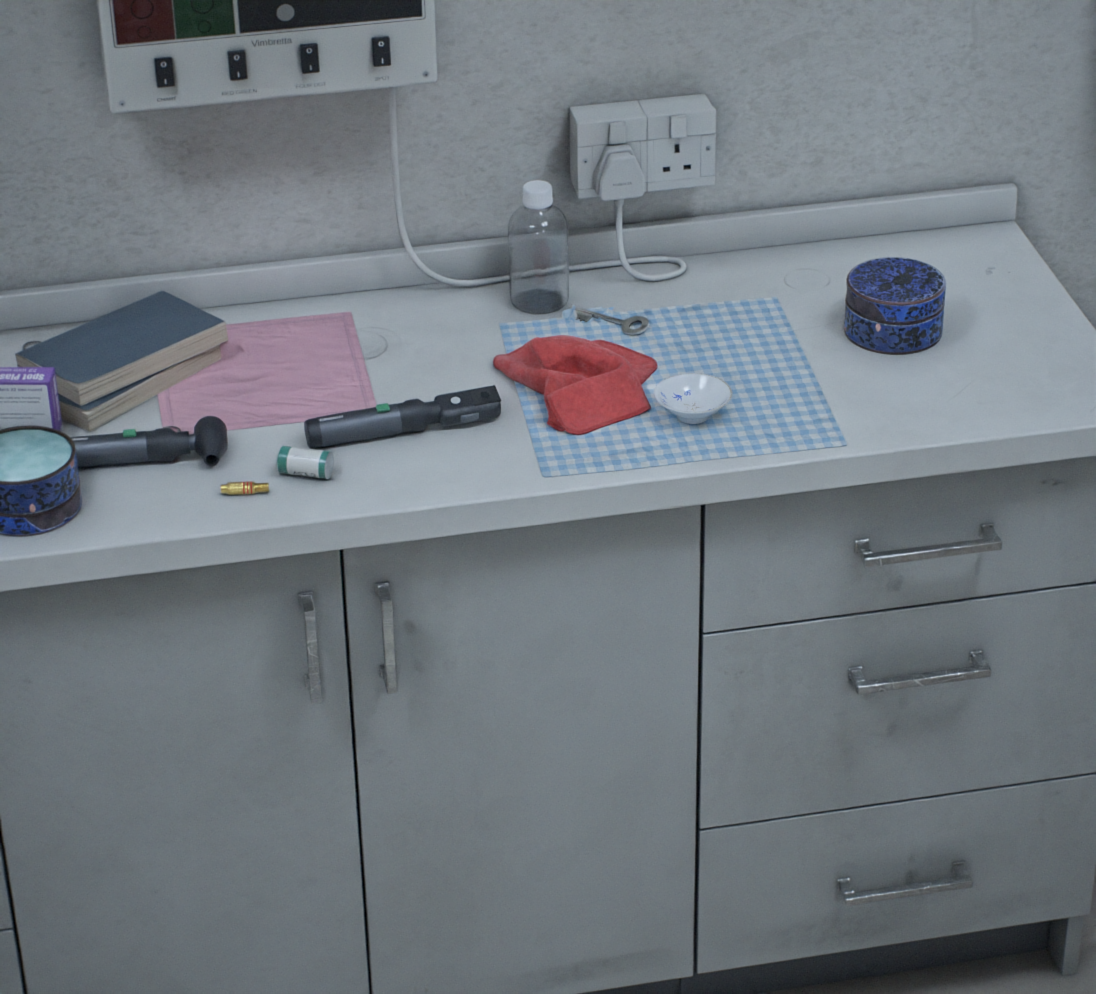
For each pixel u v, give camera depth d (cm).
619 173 289.3
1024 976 319.5
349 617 270.4
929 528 278.9
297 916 289.1
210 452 266.8
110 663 267.6
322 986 294.9
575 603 275.0
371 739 278.8
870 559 275.4
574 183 294.6
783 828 296.2
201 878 283.9
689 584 276.6
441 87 288.3
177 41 270.5
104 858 280.0
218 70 272.9
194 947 288.5
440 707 278.4
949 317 291.3
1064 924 316.4
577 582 273.7
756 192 302.4
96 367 275.7
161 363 278.6
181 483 266.4
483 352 286.4
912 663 287.8
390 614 267.2
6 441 262.2
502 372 283.0
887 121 301.1
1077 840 305.9
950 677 285.6
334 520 261.1
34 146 282.6
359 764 280.2
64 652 265.8
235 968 291.2
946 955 320.4
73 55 278.3
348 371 283.3
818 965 317.1
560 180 296.8
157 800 277.5
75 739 271.5
